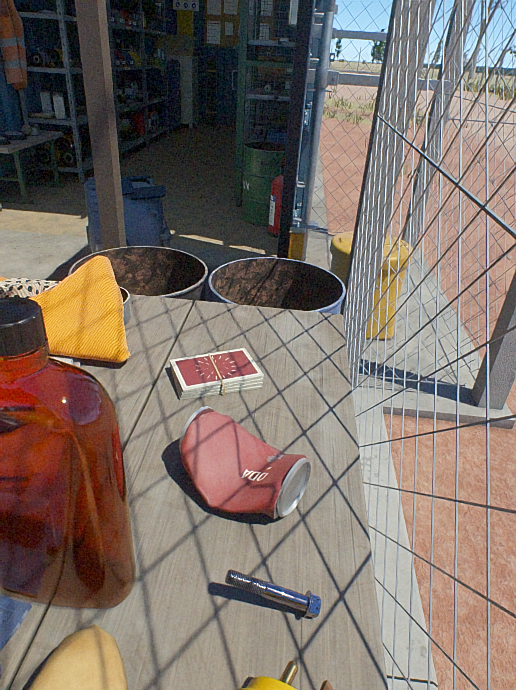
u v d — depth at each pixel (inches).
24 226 125.99
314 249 124.14
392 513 49.32
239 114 142.14
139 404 20.01
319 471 17.37
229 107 316.67
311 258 118.45
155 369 22.25
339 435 19.10
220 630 12.40
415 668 36.79
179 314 26.99
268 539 14.81
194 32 296.92
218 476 15.99
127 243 83.06
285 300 63.22
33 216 133.51
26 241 116.80
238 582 12.55
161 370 22.62
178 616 12.64
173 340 24.62
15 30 142.61
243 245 123.54
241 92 137.63
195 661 11.73
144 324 25.78
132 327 25.43
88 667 10.03
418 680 36.24
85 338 21.76
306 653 12.04
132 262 61.82
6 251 110.61
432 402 70.71
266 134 153.77
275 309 28.23
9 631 11.89
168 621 12.51
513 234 16.82
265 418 19.72
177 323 26.09
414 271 115.11
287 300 63.12
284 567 14.03
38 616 12.45
